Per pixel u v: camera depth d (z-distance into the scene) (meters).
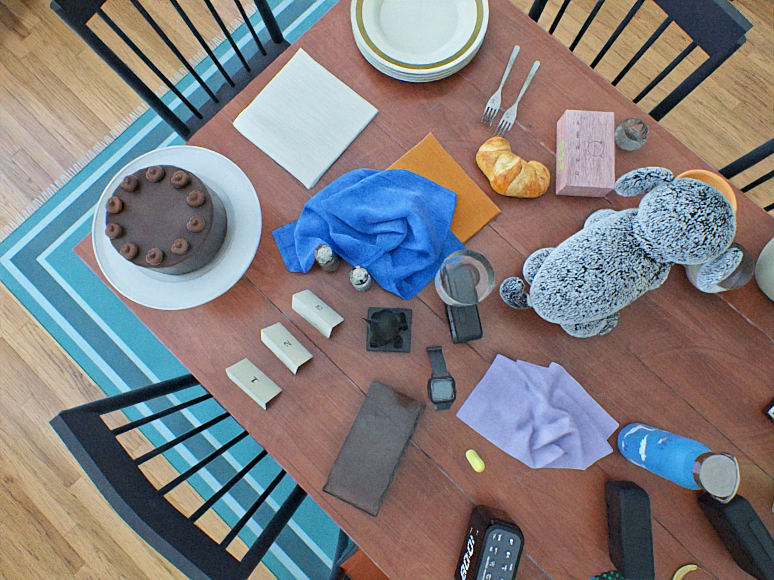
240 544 1.447
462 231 0.821
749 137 1.646
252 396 0.761
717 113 1.660
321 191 0.821
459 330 0.724
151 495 0.684
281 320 0.802
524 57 0.876
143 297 0.699
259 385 0.754
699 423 0.774
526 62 0.874
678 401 0.779
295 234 0.800
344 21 0.889
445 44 0.847
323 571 1.428
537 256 0.735
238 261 0.708
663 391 0.782
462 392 0.783
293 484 1.467
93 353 1.531
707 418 0.775
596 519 0.751
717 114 1.659
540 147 0.849
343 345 0.795
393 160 0.846
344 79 0.870
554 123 0.856
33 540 1.450
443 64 0.823
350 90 0.862
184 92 1.672
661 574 0.739
